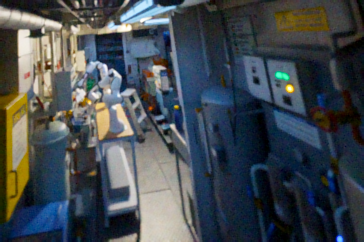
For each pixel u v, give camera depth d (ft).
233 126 4.795
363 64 3.073
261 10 5.116
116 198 7.324
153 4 2.814
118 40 30.596
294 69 3.560
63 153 6.367
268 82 4.161
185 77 6.223
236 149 4.722
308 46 4.038
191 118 6.030
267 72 4.195
